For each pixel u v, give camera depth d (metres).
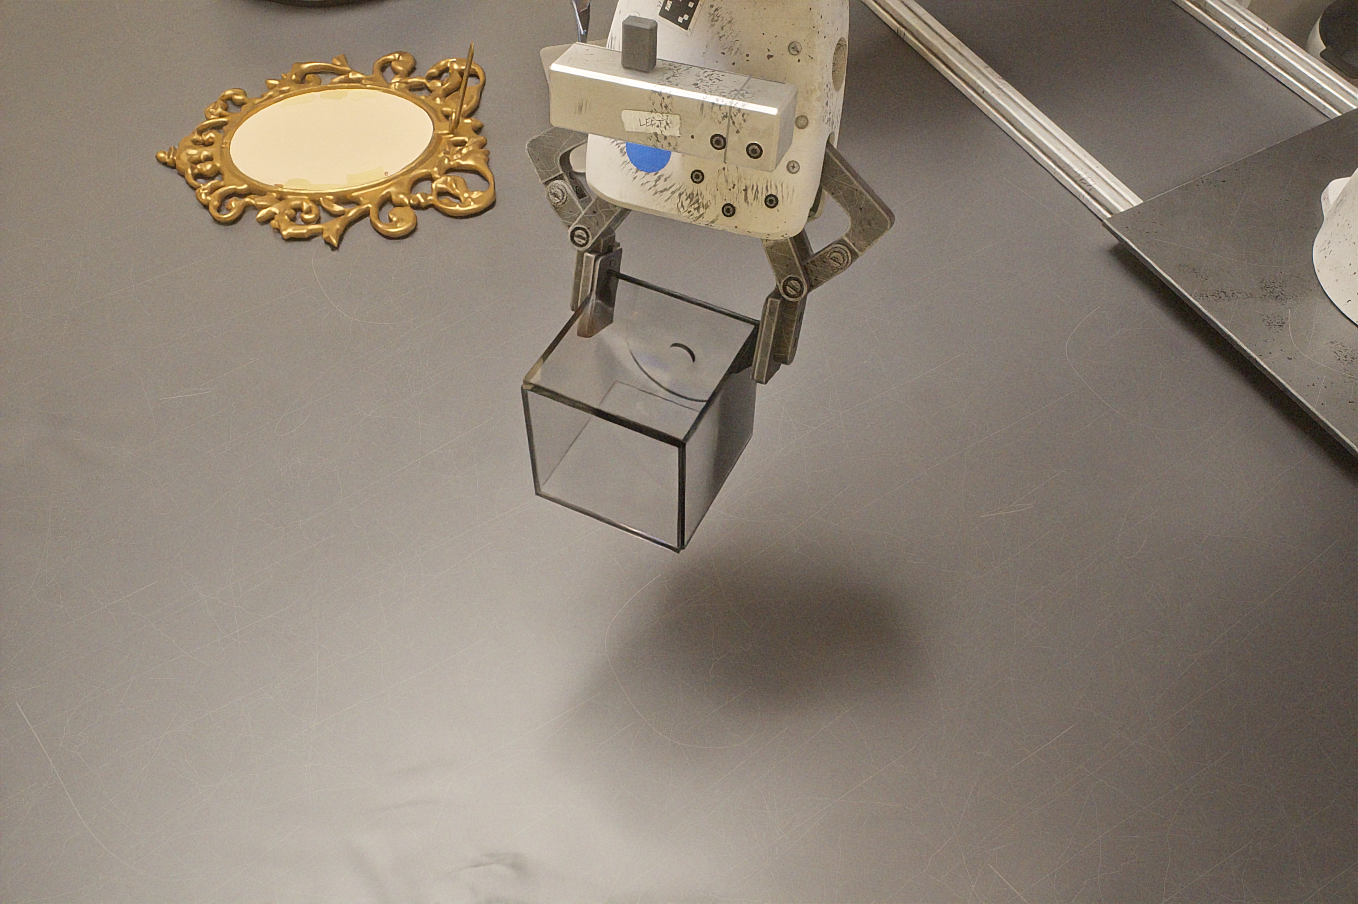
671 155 0.515
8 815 0.619
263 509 0.728
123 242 0.856
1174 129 0.940
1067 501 0.738
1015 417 0.775
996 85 0.940
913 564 0.711
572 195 0.552
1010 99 0.932
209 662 0.670
